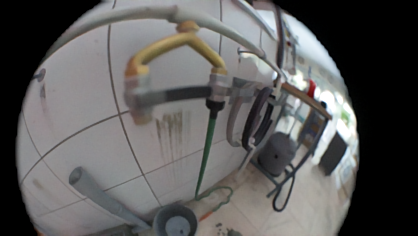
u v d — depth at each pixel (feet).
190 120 0.934
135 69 0.260
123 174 0.868
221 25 0.240
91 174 0.648
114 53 0.307
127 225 1.516
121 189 0.958
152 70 0.504
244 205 2.285
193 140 1.130
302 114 8.175
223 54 0.629
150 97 0.311
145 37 0.327
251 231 1.746
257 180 2.832
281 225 1.633
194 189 2.099
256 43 0.630
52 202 0.367
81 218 0.774
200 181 1.276
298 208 1.817
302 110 7.948
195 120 0.967
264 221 1.865
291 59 1.092
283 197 2.262
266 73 1.089
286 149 2.061
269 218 1.892
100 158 0.640
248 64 0.820
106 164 0.701
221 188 2.693
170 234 1.801
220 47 0.573
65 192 0.500
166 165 1.141
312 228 0.975
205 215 2.099
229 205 2.324
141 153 0.852
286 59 0.954
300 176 2.747
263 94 0.728
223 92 0.519
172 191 1.616
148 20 0.238
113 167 0.760
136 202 1.256
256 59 0.812
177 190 1.690
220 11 0.273
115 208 0.788
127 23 0.196
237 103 0.890
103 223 1.127
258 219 1.943
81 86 0.302
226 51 0.616
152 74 0.522
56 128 0.290
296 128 6.627
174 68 0.564
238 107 0.894
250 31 0.482
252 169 3.162
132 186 1.030
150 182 1.162
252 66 0.866
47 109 0.176
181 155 1.174
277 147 2.262
